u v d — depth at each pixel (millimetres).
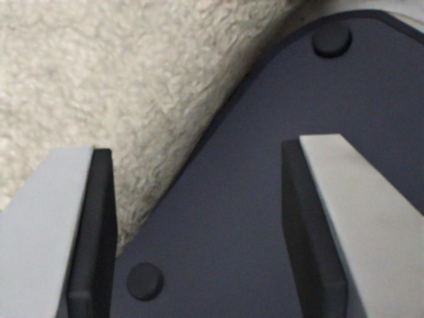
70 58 280
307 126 297
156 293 308
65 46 279
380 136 281
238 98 316
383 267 74
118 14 277
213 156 314
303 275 89
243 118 312
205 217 308
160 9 277
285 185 102
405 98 281
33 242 83
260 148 304
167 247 312
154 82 286
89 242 85
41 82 283
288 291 283
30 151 288
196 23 283
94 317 79
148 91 287
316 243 81
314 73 302
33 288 75
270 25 301
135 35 279
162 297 307
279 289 284
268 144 303
